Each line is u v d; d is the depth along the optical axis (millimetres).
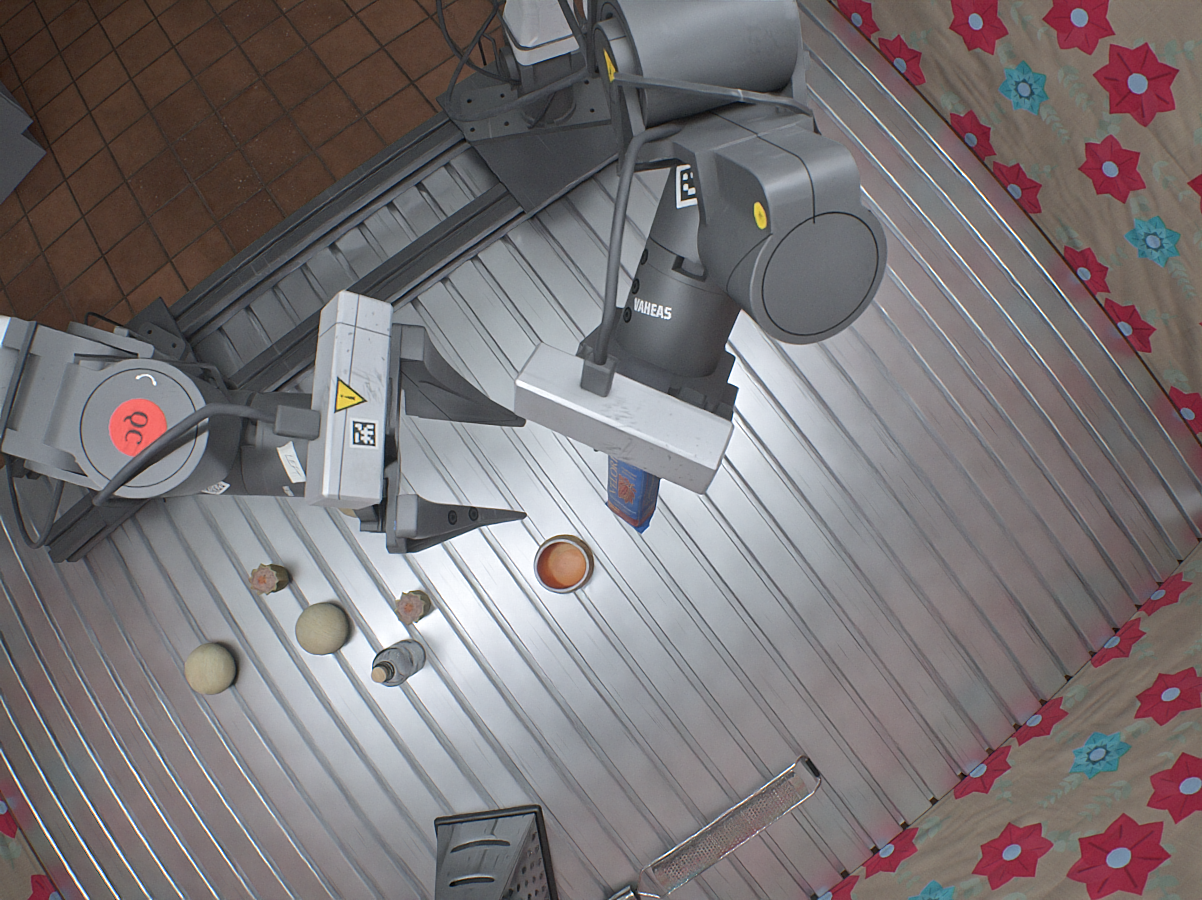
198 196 1550
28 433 271
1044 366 730
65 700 673
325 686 673
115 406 231
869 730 668
